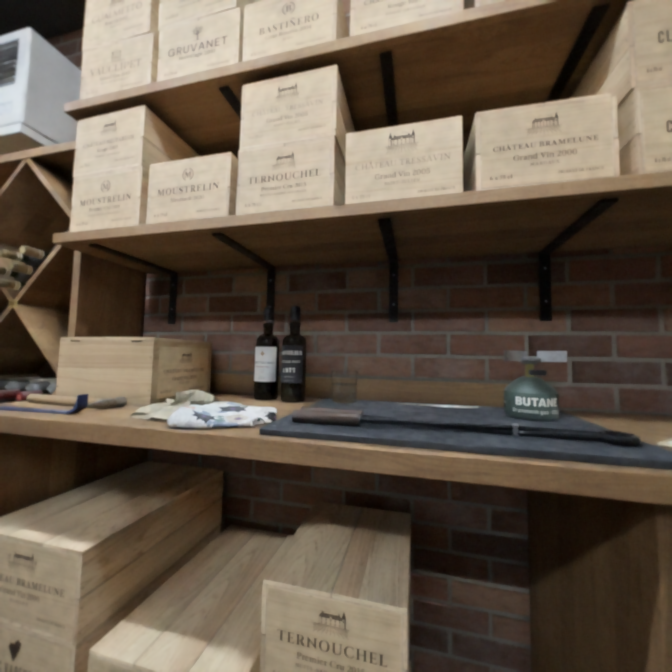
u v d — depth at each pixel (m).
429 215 0.725
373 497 1.034
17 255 1.124
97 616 0.691
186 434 0.579
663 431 0.656
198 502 1.011
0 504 0.809
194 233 0.860
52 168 1.225
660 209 0.676
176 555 0.919
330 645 0.550
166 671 0.599
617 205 0.662
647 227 0.767
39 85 1.254
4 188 1.179
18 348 1.260
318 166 0.780
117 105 0.957
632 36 0.632
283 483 1.113
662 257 0.889
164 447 0.589
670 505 0.402
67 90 1.354
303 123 0.798
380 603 0.537
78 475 0.996
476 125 0.693
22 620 0.685
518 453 0.464
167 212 0.882
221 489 1.131
